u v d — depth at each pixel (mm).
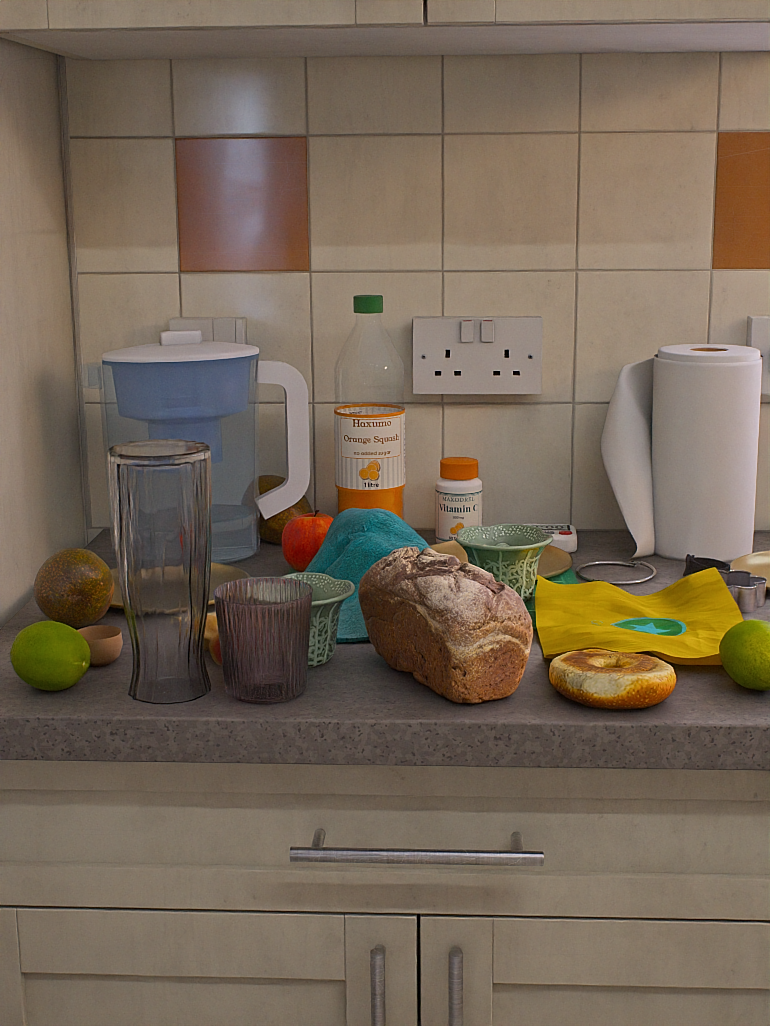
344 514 1436
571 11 1252
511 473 1678
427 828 1167
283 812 1171
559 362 1645
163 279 1648
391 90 1585
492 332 1609
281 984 1208
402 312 1642
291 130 1601
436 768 1146
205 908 1186
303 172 1611
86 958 1203
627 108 1576
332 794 1165
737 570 1419
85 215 1635
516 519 1691
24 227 1481
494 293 1631
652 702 1108
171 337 1514
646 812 1153
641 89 1570
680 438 1522
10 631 1328
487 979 1187
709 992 1188
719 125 1575
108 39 1364
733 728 1088
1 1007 1219
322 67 1583
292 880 1176
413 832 1169
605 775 1140
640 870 1166
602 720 1098
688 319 1626
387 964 1189
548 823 1160
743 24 1277
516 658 1127
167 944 1196
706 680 1183
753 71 1560
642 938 1171
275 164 1611
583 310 1630
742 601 1364
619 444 1564
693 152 1583
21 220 1471
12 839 1190
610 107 1577
